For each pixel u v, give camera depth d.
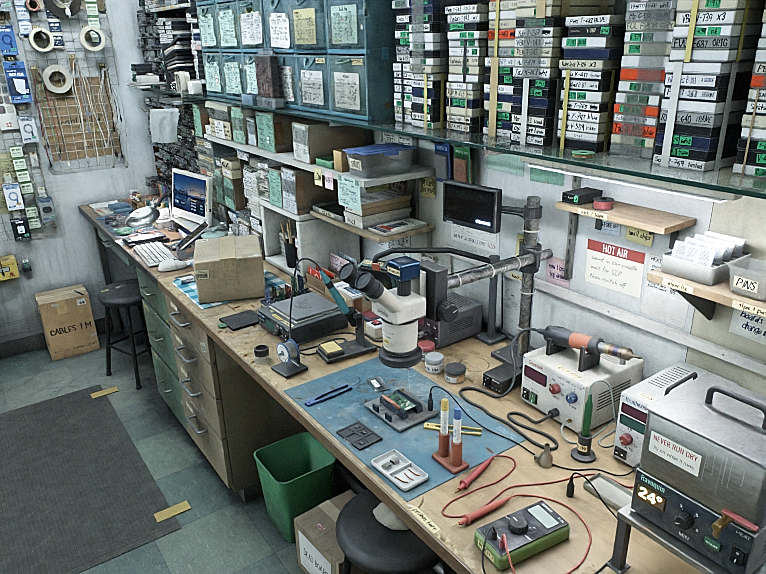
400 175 1.789
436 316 1.361
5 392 3.066
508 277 1.736
